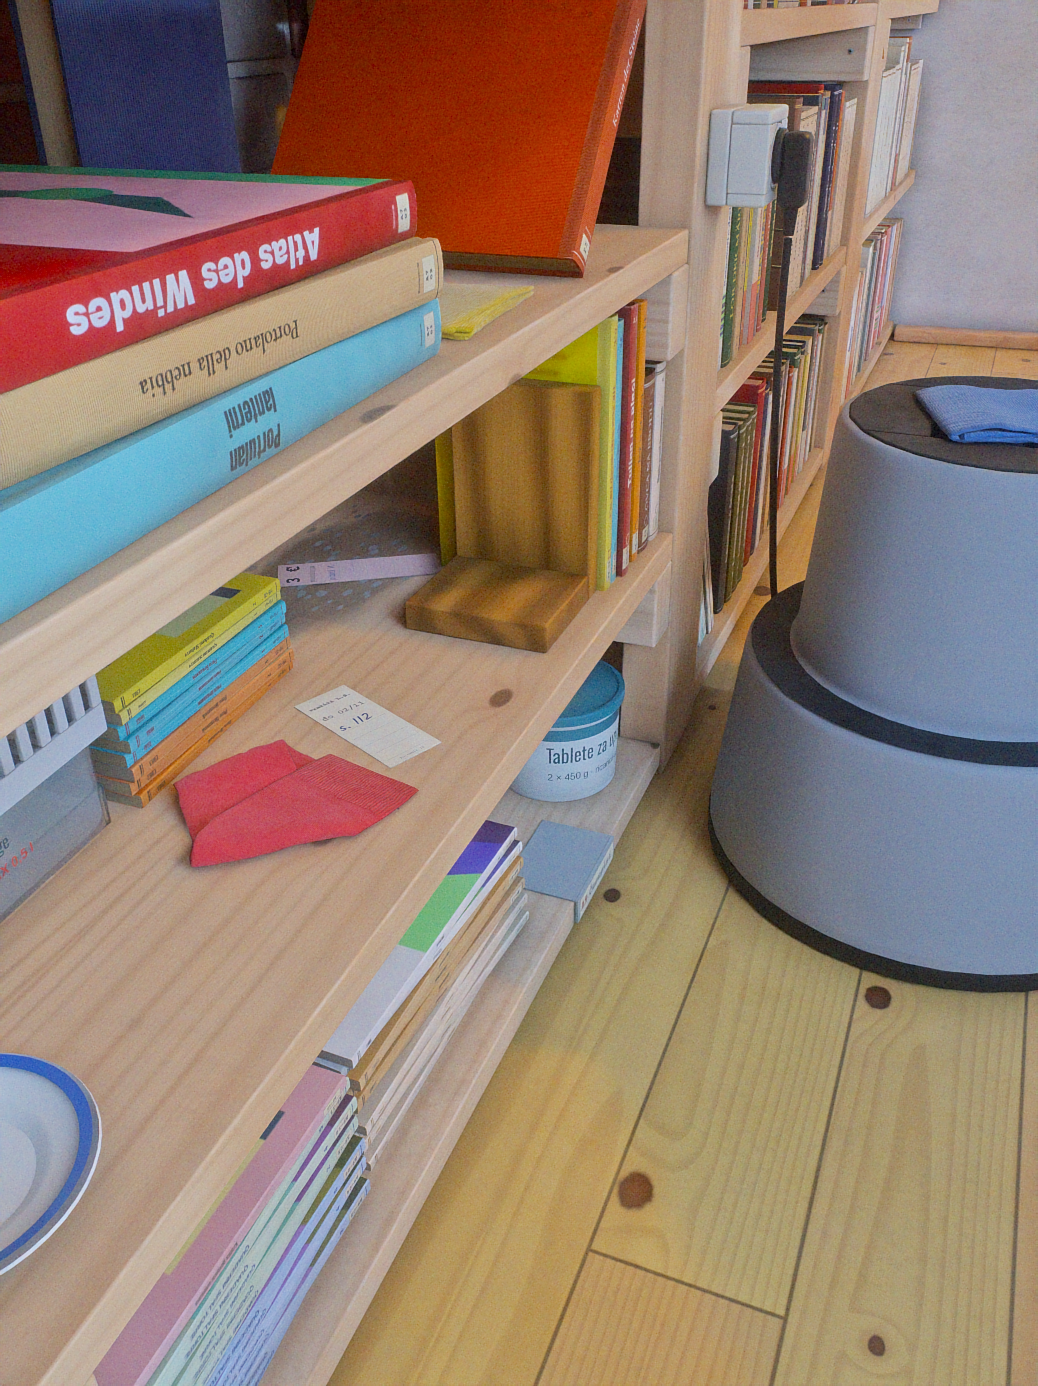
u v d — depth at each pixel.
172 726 0.688
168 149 0.659
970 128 2.349
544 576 0.883
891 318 2.567
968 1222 0.717
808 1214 0.723
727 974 0.902
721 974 0.902
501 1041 0.810
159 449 0.380
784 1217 0.722
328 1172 0.638
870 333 2.254
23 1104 0.479
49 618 0.333
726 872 0.997
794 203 0.892
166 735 0.685
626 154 0.989
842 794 0.862
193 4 0.652
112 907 0.598
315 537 1.008
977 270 2.468
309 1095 0.629
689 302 0.913
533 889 0.934
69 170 0.572
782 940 0.934
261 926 0.584
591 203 0.715
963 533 0.780
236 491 0.417
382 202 0.503
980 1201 0.730
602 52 0.724
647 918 0.958
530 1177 0.748
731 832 0.980
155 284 0.376
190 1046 0.517
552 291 0.698
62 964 0.562
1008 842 0.823
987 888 0.840
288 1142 0.603
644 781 1.081
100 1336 0.419
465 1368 0.644
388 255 0.501
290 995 0.543
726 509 1.288
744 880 0.967
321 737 0.734
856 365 2.144
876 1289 0.681
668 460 0.980
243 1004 0.539
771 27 1.009
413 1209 0.704
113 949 0.571
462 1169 0.754
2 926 0.586
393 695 0.777
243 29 0.862
